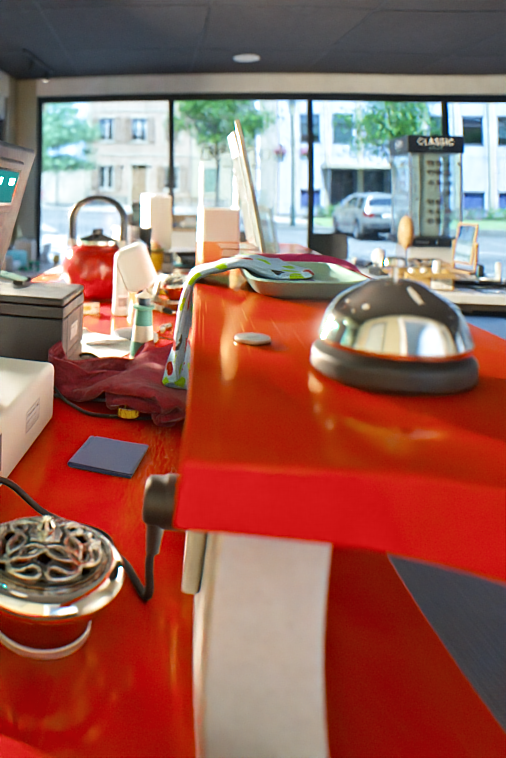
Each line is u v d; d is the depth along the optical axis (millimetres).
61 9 3873
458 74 4725
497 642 1208
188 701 242
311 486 160
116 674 259
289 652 185
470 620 1256
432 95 4878
